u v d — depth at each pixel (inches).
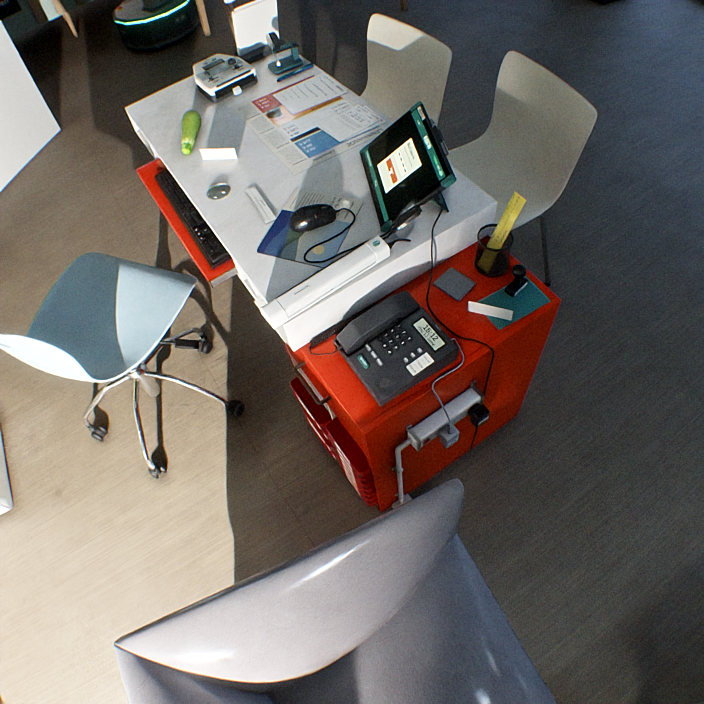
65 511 67.33
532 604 57.24
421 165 46.66
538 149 64.04
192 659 32.91
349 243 47.63
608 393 69.74
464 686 37.46
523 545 60.84
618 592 56.72
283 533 64.10
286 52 66.69
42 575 62.86
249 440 70.83
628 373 70.96
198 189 53.44
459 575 43.37
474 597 42.20
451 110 103.83
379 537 35.54
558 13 124.64
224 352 78.31
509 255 48.34
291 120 58.09
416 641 39.78
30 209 100.94
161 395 75.47
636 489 62.71
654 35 117.56
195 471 69.13
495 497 64.17
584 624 55.39
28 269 91.77
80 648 57.89
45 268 91.34
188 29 130.19
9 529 66.37
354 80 112.35
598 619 55.47
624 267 80.28
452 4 129.69
